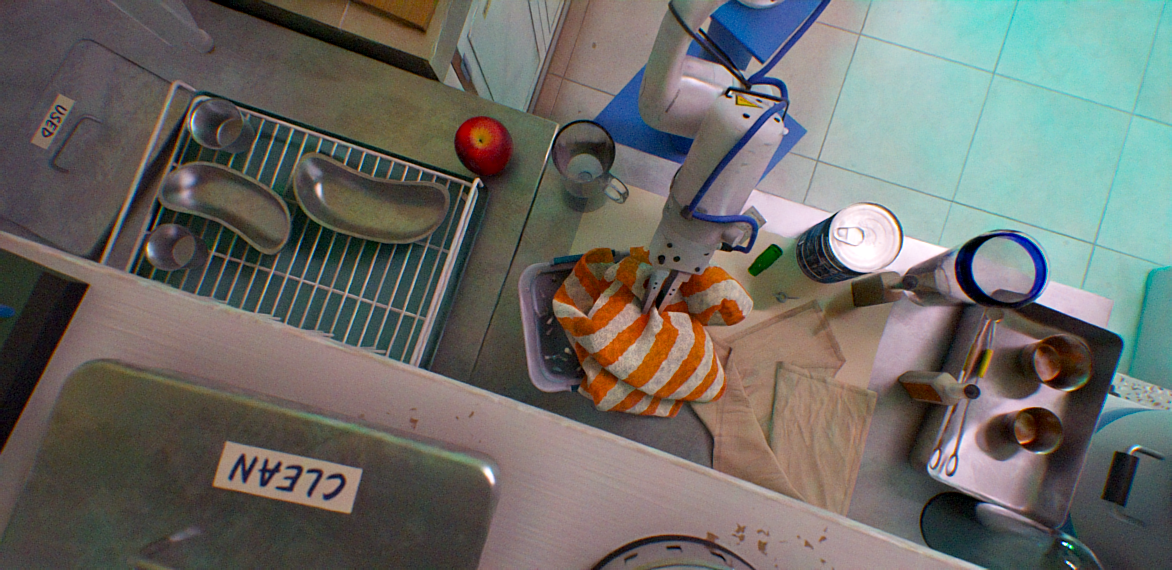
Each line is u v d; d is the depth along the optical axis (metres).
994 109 1.700
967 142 1.692
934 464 0.768
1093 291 1.655
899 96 1.703
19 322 0.360
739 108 0.507
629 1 1.728
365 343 0.780
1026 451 0.770
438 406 0.369
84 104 0.795
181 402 0.317
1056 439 0.741
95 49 0.801
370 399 0.370
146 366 0.329
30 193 0.785
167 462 0.314
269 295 0.785
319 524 0.312
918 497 0.766
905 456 0.770
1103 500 0.892
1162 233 1.669
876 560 0.362
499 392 0.776
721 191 0.536
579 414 0.774
